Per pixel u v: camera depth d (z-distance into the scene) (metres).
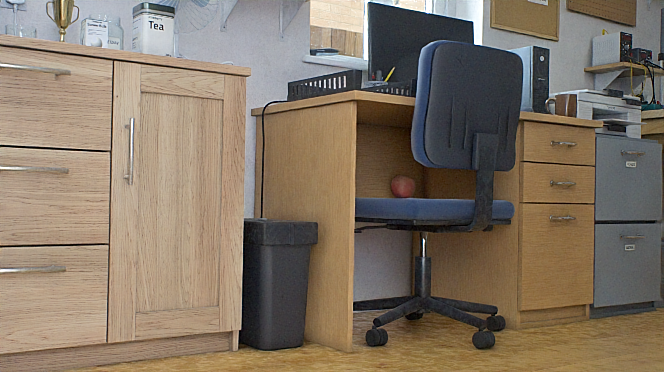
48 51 1.777
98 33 2.015
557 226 2.613
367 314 2.784
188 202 1.987
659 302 3.123
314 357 2.018
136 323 1.896
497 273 2.590
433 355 2.074
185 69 1.991
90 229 1.828
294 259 2.122
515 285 2.523
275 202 2.425
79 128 1.812
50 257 1.772
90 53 1.817
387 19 2.647
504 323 2.483
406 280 2.967
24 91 1.738
